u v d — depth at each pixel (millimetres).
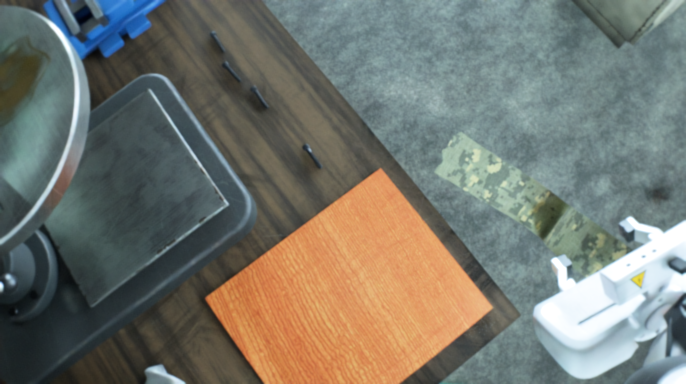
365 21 1755
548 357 1470
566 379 1452
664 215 1571
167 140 732
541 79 1694
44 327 673
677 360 285
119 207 708
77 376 705
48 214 411
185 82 820
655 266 402
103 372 707
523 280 1529
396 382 700
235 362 711
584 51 1720
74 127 410
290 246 749
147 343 718
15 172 399
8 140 407
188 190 713
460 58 1715
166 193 712
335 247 748
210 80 820
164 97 758
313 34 1745
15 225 388
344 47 1730
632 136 1640
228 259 748
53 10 789
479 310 722
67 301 683
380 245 748
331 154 786
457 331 716
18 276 628
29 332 672
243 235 738
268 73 821
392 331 717
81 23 839
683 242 401
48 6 792
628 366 1455
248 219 716
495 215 1581
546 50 1722
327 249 748
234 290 734
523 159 1624
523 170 1615
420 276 736
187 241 703
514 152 1630
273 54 830
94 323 675
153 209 706
